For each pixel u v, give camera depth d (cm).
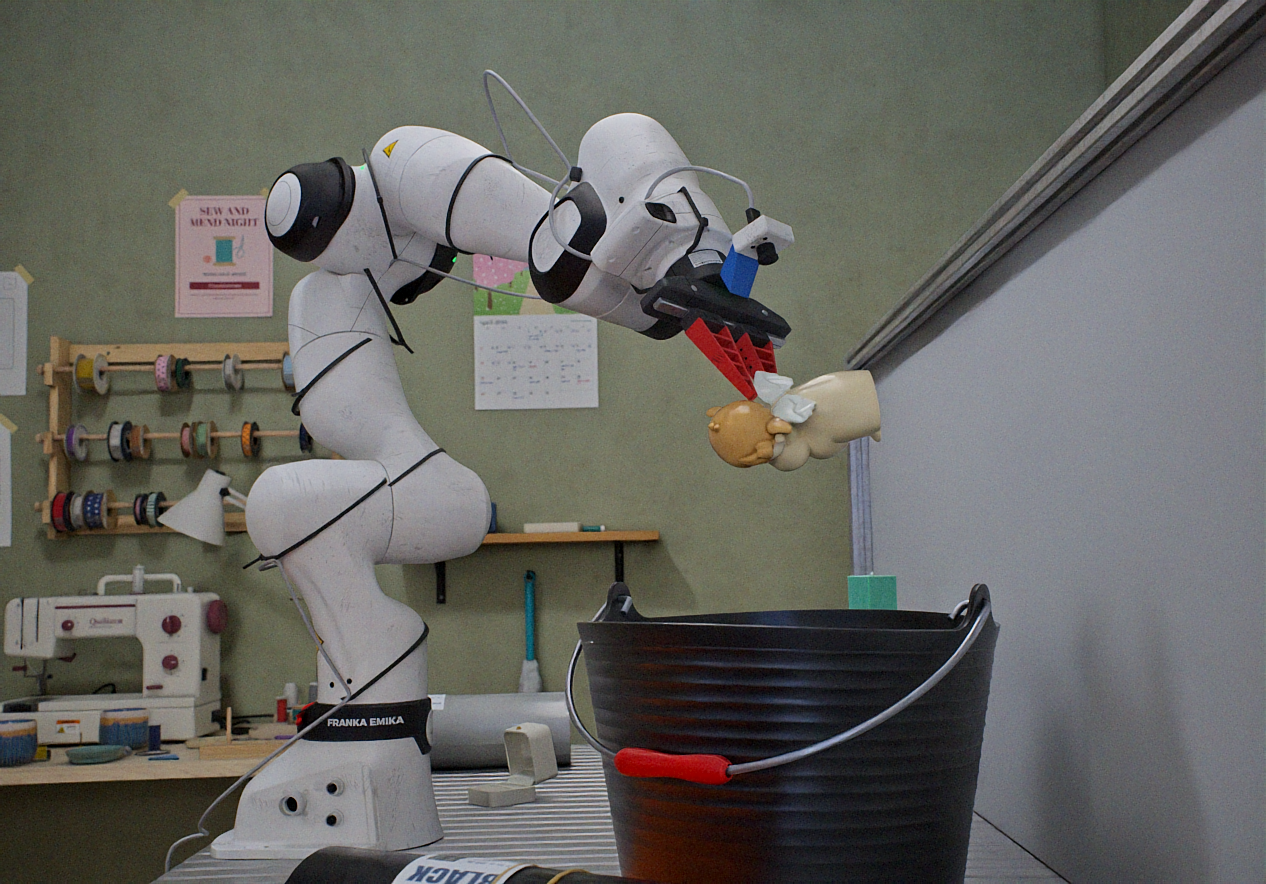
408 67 331.2
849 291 325.7
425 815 144.2
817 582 320.2
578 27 331.6
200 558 322.1
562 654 319.4
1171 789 98.5
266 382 325.3
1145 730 103.0
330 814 139.7
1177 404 95.4
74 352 324.8
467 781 184.5
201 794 317.7
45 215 329.0
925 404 176.6
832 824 99.9
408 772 143.5
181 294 327.1
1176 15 286.2
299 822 141.2
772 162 328.5
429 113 330.2
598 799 167.8
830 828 99.9
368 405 150.5
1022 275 132.0
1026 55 329.9
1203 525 91.6
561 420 323.9
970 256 139.2
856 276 326.0
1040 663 128.8
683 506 321.9
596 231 123.6
